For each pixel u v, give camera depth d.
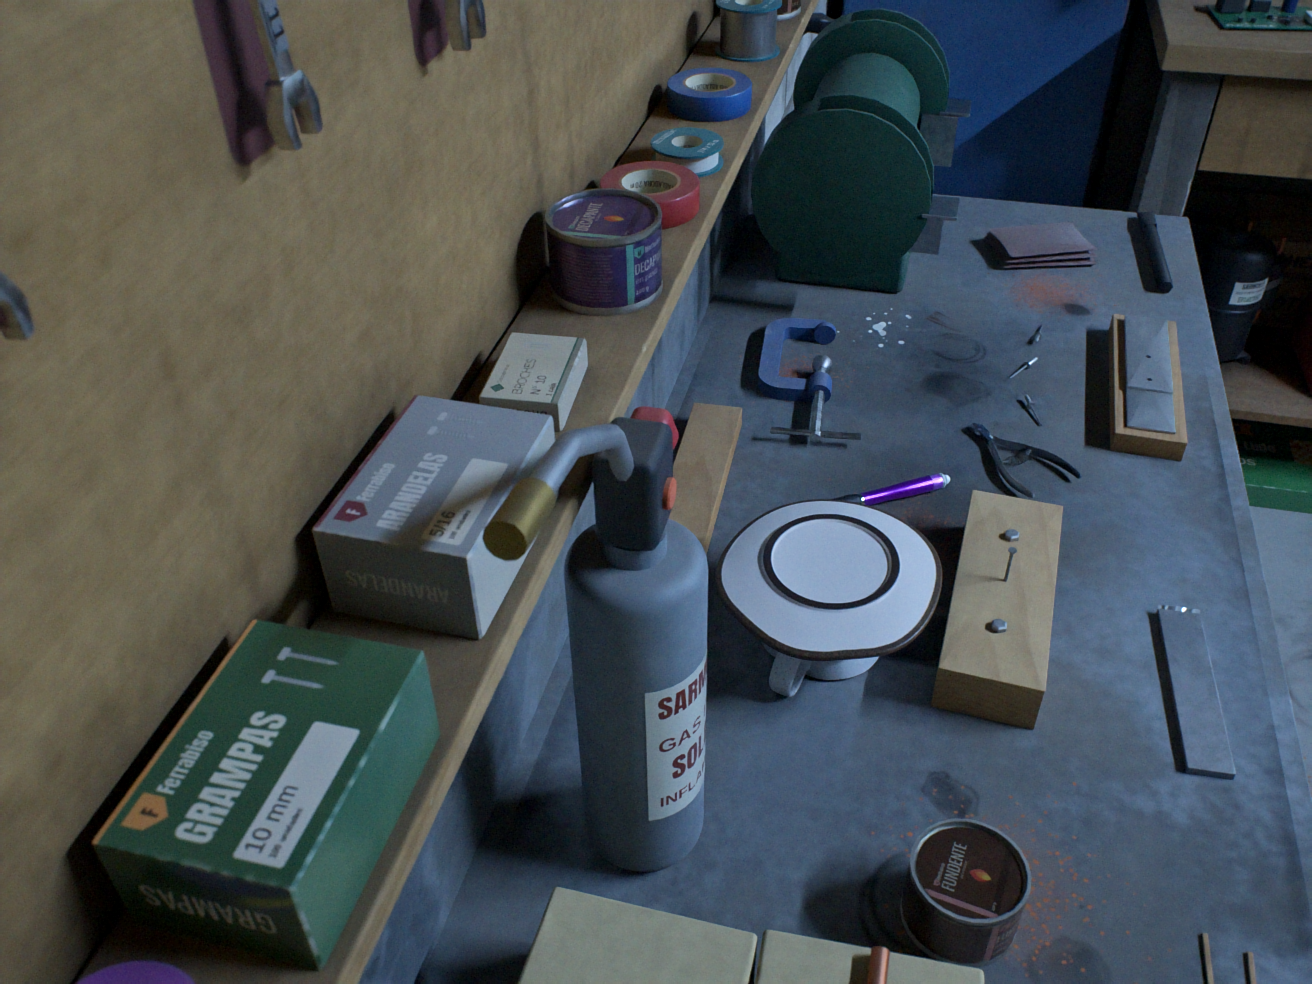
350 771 0.375
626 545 0.571
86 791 0.367
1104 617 0.884
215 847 0.354
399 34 0.497
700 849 0.733
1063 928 0.689
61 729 0.351
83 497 0.346
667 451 0.558
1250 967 0.666
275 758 0.380
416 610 0.481
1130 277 1.282
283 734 0.387
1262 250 2.164
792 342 1.189
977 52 2.081
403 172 0.519
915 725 0.807
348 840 0.376
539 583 0.517
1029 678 0.786
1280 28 1.830
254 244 0.414
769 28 0.995
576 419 0.602
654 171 0.792
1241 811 0.749
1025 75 2.085
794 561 0.826
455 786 0.679
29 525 0.326
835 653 0.775
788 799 0.761
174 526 0.392
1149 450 1.032
